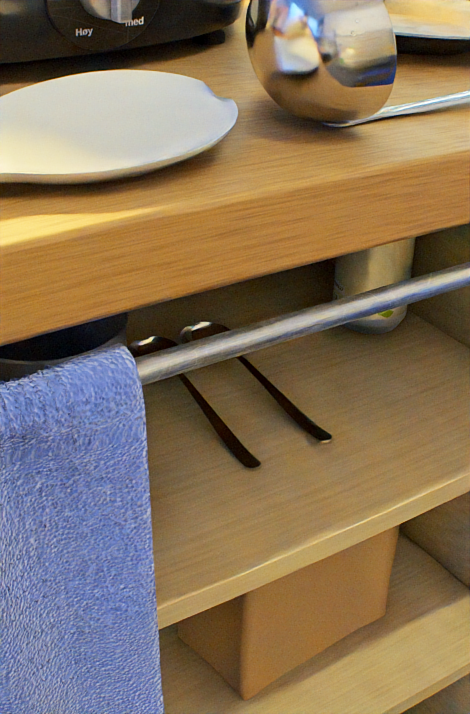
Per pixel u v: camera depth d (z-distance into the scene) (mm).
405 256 801
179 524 616
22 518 387
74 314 358
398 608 881
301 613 795
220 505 634
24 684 416
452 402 748
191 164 406
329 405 740
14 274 336
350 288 817
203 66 558
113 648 446
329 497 644
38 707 429
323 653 831
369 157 422
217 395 748
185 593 562
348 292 820
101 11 497
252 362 792
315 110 428
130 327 836
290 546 601
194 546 598
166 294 378
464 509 884
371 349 816
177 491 645
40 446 372
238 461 676
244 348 413
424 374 783
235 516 624
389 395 755
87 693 455
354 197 410
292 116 472
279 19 410
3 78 532
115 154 401
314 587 790
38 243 337
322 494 647
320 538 608
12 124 408
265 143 433
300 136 444
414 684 799
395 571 925
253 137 440
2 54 503
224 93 506
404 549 953
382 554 829
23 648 409
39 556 402
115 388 377
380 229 428
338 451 689
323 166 409
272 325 421
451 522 906
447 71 575
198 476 660
